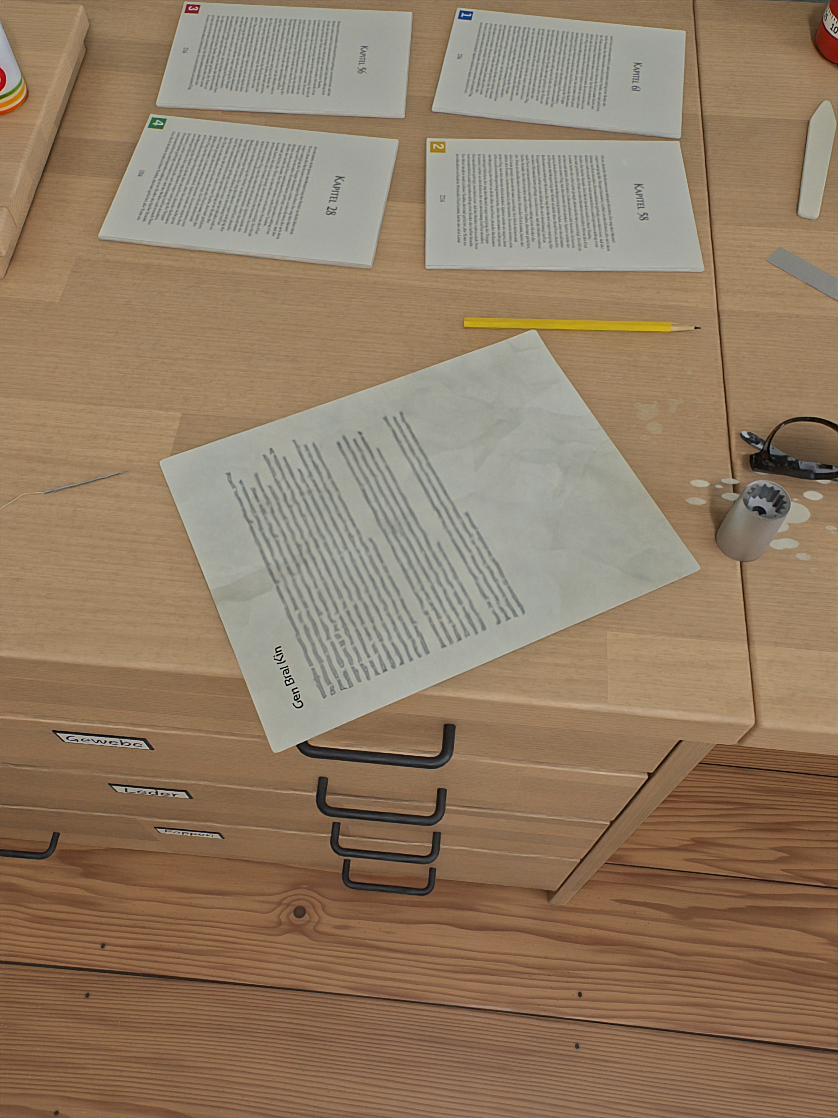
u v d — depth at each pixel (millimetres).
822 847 1335
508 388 620
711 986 1241
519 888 1299
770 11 845
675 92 779
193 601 537
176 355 632
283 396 615
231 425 602
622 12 843
